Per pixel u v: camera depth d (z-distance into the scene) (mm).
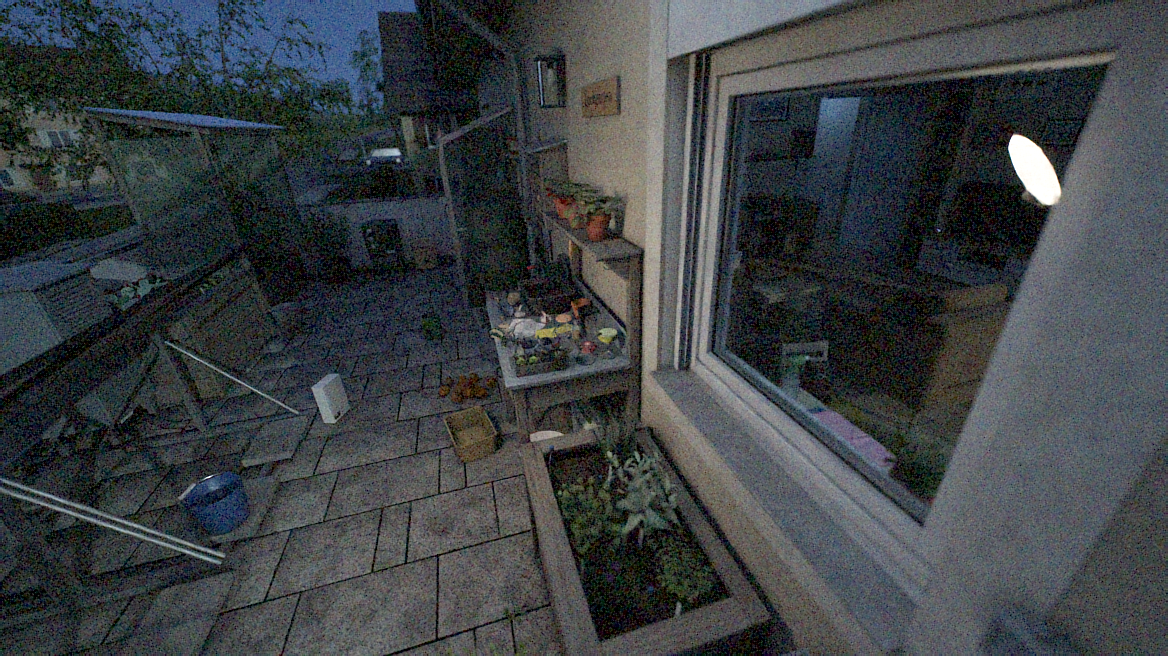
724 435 1397
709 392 1619
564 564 1329
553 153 2579
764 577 1251
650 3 1361
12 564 2070
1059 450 548
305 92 10207
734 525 1370
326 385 2990
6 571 2041
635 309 1817
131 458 2818
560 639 1613
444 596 1897
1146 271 454
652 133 1487
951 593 714
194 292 2603
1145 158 443
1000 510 624
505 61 4291
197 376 3341
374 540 2173
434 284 5794
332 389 3048
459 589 1923
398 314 4880
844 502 1092
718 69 1305
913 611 882
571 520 1404
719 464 1399
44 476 2698
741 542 1345
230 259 2589
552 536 1422
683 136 1432
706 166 1447
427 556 2080
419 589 1930
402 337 4323
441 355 3943
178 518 2352
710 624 1154
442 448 2788
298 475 2614
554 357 1879
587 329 2240
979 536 658
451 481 2519
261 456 2660
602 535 1502
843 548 1016
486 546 2116
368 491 2474
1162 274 444
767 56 1106
